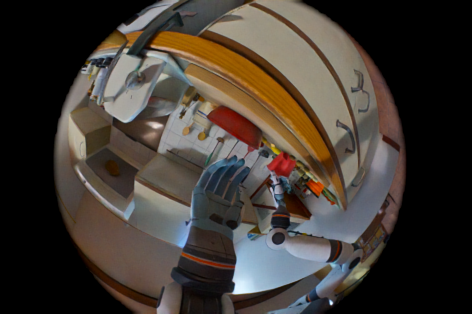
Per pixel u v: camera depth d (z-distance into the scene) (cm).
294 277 50.3
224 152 77.7
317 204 79.5
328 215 63.4
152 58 7.6
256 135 27.1
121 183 47.0
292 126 14.2
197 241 8.4
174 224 61.4
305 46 8.3
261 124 19.7
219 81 12.3
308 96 13.6
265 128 21.1
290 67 11.2
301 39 7.5
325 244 15.4
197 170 81.4
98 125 37.0
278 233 23.0
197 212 11.4
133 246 74.4
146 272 60.0
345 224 43.3
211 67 9.9
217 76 11.9
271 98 11.9
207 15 9.9
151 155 70.6
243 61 9.4
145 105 11.6
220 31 7.6
